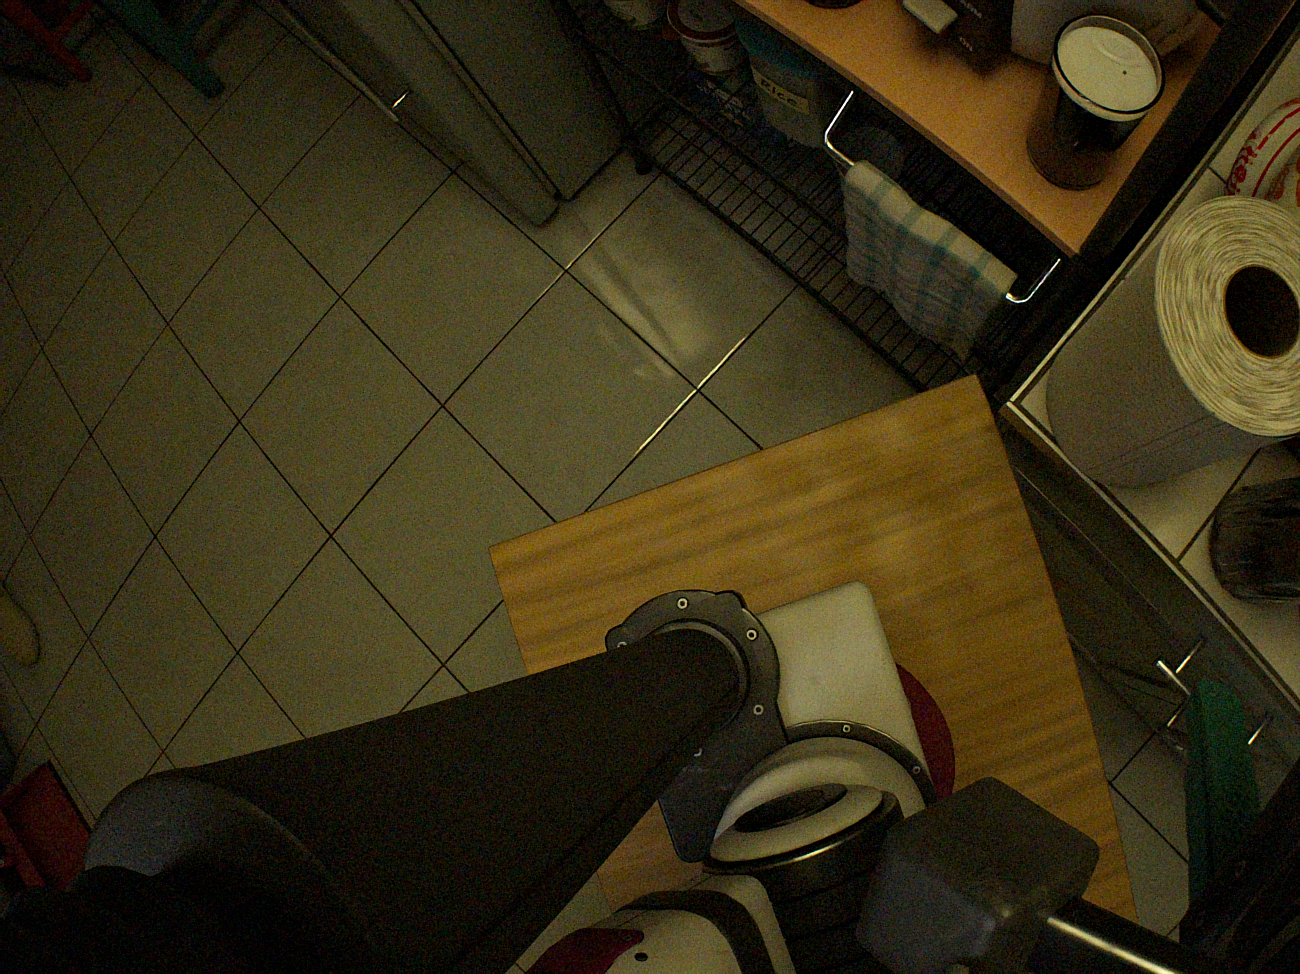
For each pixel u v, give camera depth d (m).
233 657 1.547
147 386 1.649
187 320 1.646
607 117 1.374
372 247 1.582
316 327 1.585
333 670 1.508
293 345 1.590
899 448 0.649
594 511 0.682
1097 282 1.354
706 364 1.451
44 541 1.669
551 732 0.182
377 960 0.089
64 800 1.597
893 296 0.810
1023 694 0.613
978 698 0.619
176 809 0.095
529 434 1.489
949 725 0.621
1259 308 0.365
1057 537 0.783
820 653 0.463
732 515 0.664
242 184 1.660
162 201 1.700
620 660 0.289
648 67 1.346
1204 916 0.145
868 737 0.453
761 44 0.805
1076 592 0.933
